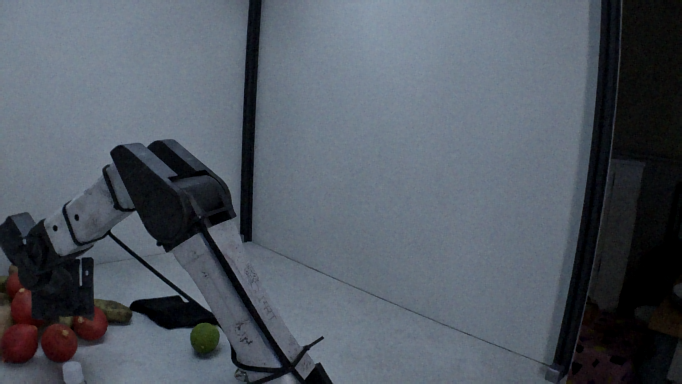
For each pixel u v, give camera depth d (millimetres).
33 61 1096
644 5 3105
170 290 1194
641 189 3281
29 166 1138
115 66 1257
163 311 1015
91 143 1250
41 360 795
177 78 1396
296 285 1299
